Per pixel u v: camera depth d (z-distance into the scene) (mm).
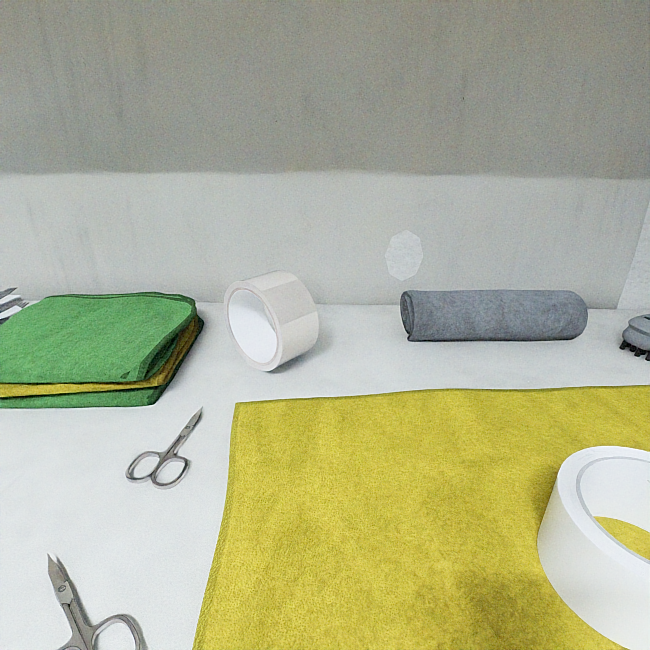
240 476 299
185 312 476
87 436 342
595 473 248
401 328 527
